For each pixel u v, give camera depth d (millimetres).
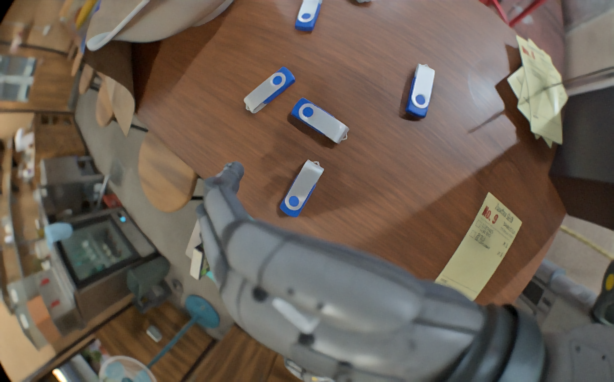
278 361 1231
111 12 88
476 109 156
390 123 173
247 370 1027
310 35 169
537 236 159
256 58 180
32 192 695
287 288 52
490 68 144
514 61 134
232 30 178
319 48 171
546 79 114
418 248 185
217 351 1030
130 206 1439
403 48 159
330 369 50
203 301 1409
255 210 203
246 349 1189
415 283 51
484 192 167
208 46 185
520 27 722
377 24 158
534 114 128
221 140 198
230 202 76
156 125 209
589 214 91
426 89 153
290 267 53
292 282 52
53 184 781
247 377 974
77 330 538
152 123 210
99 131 1429
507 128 152
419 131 170
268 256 56
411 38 155
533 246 161
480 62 146
